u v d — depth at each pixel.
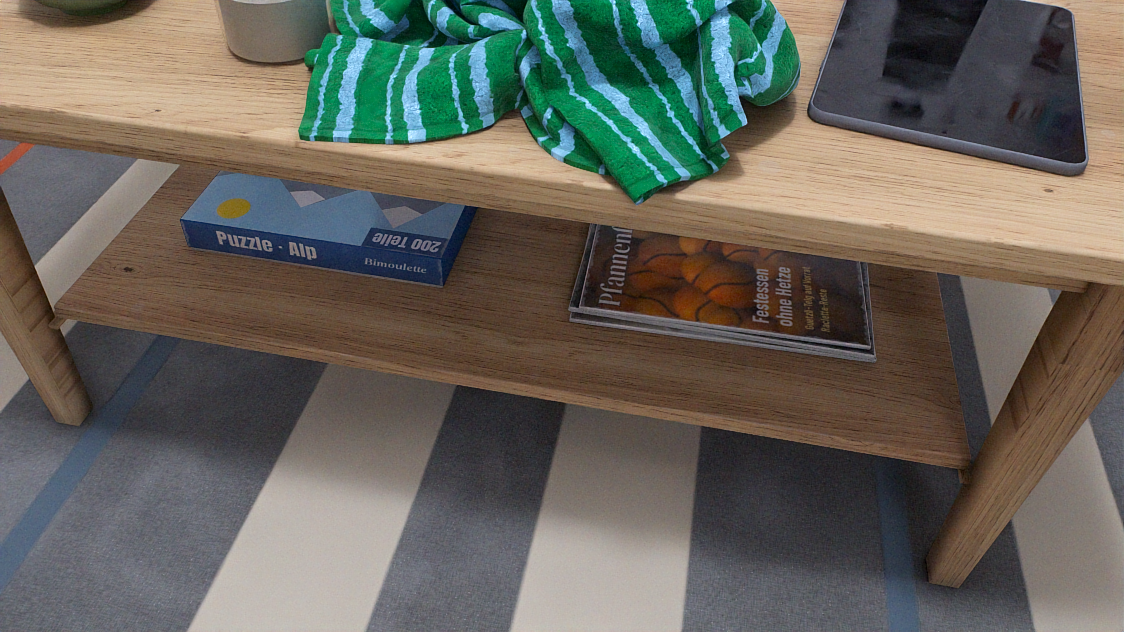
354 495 0.875
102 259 0.900
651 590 0.809
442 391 0.978
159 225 0.942
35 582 0.799
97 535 0.835
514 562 0.827
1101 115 0.620
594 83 0.566
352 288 0.878
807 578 0.823
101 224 1.174
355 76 0.599
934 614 0.800
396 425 0.941
